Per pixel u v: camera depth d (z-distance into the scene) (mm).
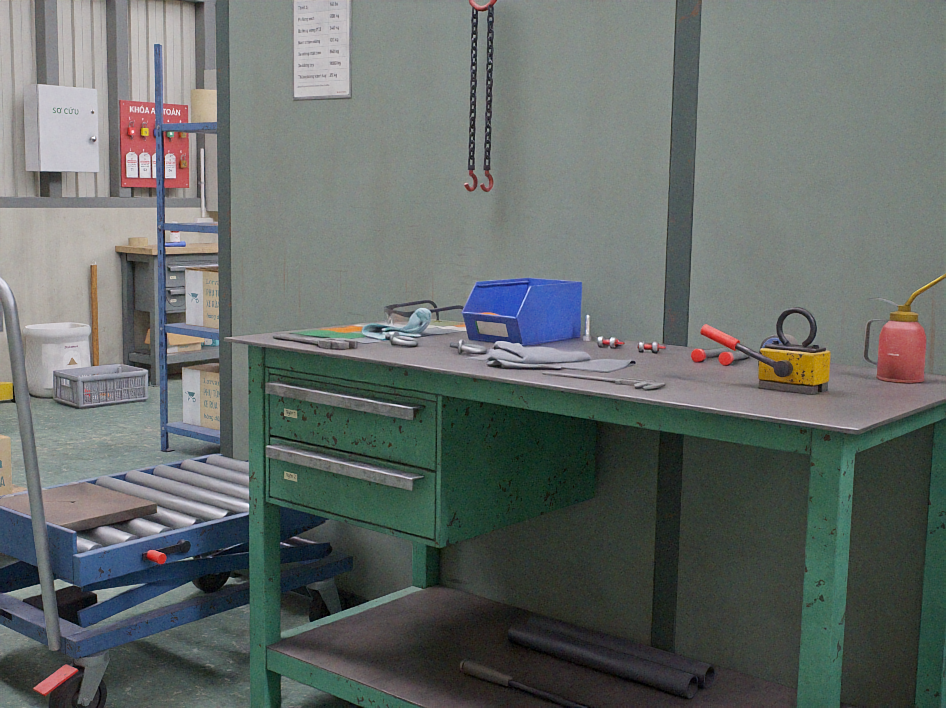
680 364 2314
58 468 4979
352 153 3162
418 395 2294
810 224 2380
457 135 2931
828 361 2025
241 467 3385
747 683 2501
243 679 2899
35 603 2803
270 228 3393
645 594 2705
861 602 2384
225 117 3470
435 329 2794
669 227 2579
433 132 2979
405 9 3001
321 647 2652
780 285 2432
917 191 2242
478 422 2348
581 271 2736
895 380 2136
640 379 2070
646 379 2123
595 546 2781
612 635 2756
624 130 2631
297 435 2523
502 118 2839
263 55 3347
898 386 2098
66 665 2616
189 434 5197
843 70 2310
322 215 3255
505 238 2866
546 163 2771
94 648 2625
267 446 2537
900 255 2273
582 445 2637
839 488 1771
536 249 2811
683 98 2530
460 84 2911
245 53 3394
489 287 2667
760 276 2458
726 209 2493
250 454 2620
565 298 2640
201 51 7459
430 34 2956
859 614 2389
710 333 2075
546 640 2620
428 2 2951
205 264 7199
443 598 2982
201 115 5101
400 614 2866
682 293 2574
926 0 2200
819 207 2365
